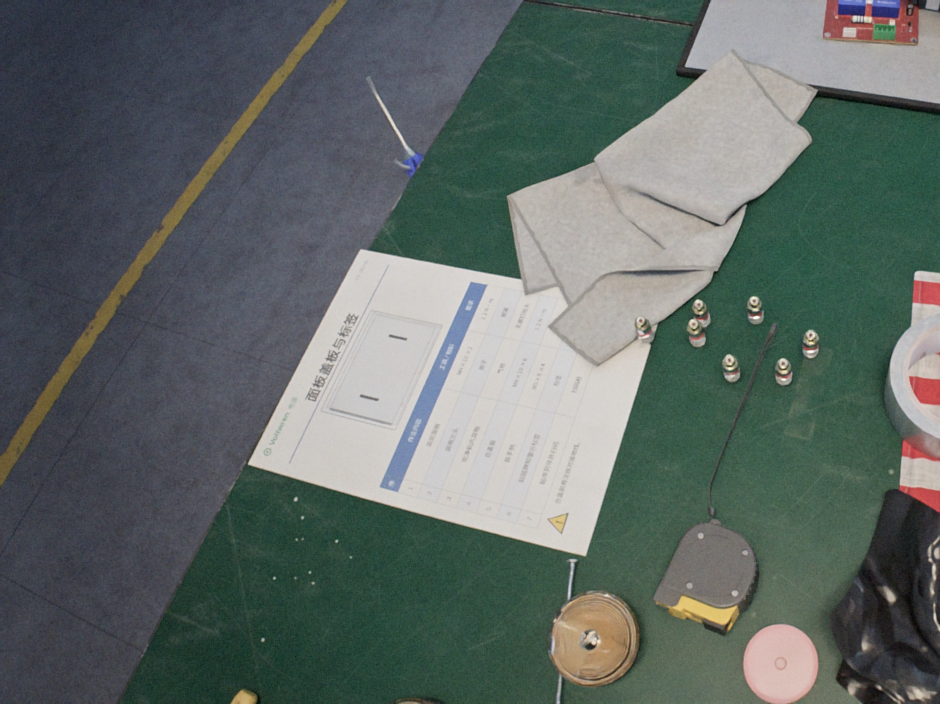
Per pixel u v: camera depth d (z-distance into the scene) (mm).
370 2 2109
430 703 494
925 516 514
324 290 1607
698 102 778
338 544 562
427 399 622
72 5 2207
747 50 809
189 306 1599
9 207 1777
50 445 1431
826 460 585
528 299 669
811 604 529
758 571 531
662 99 790
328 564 554
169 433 1441
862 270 673
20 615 1249
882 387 614
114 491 1378
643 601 535
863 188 719
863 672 470
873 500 567
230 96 1940
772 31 823
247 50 2033
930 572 489
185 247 1684
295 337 1549
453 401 620
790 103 774
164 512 1355
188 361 1527
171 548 1319
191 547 1320
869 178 725
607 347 632
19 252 1699
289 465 594
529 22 863
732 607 500
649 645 519
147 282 1637
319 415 617
